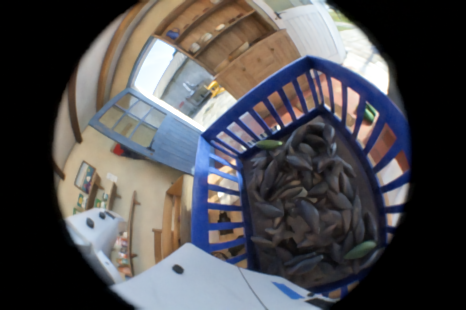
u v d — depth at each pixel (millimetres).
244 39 816
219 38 787
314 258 75
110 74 548
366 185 76
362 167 101
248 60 806
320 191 129
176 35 573
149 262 627
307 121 228
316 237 98
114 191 760
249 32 727
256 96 177
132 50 518
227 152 305
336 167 121
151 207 1148
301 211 138
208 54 955
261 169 234
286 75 140
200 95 4816
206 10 352
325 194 125
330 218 98
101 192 609
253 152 317
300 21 346
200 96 4860
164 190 1452
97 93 489
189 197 332
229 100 2650
